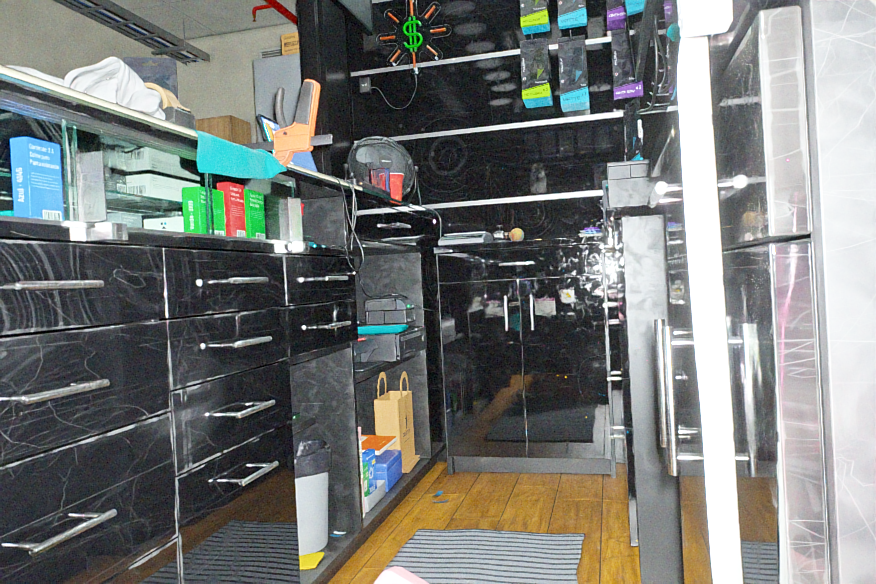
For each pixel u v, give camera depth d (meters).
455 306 2.499
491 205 2.671
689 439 0.728
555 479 2.406
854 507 0.301
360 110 2.800
